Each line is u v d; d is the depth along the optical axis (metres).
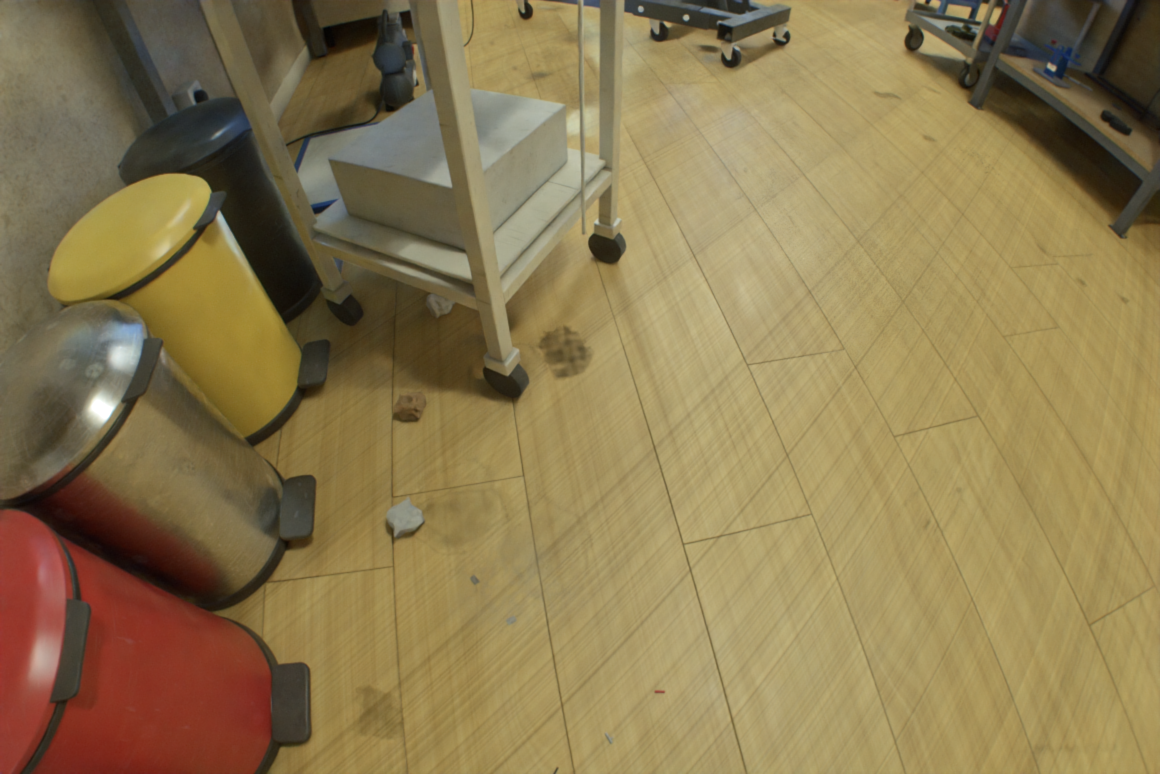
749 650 0.607
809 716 0.557
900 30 2.012
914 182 1.194
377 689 0.586
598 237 0.957
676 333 0.896
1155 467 0.712
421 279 0.693
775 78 1.540
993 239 1.069
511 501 0.729
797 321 0.910
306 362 0.822
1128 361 0.855
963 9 2.488
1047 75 1.238
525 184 0.732
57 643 0.273
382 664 0.604
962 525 0.682
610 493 0.733
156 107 0.772
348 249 0.736
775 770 0.525
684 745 0.548
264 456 0.774
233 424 0.732
